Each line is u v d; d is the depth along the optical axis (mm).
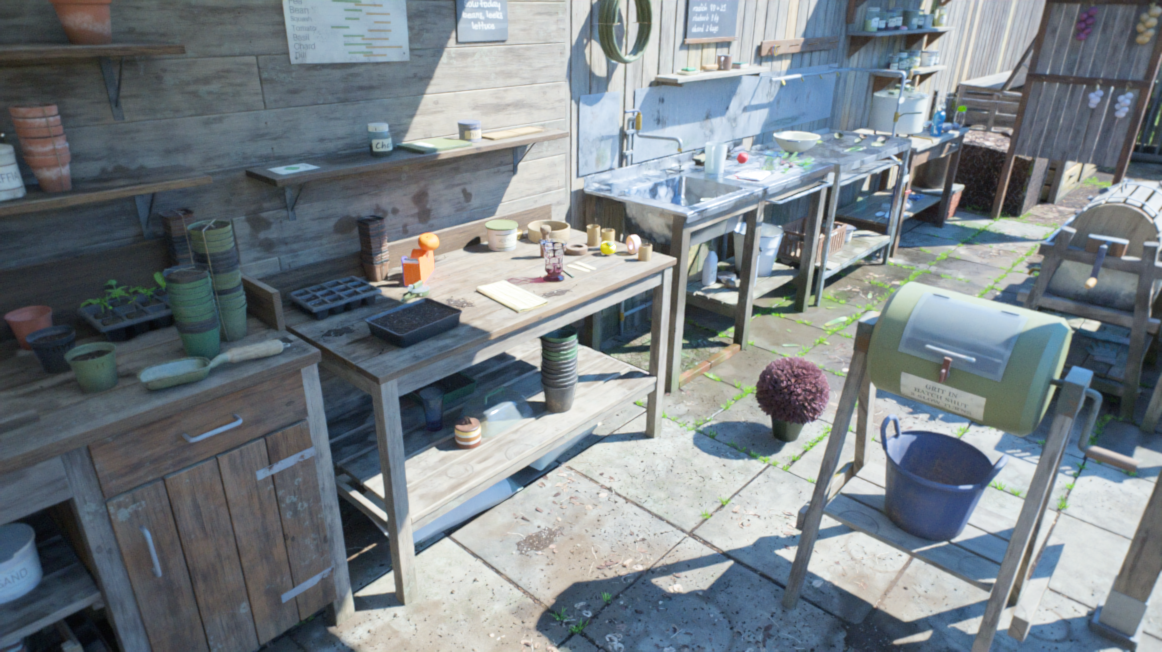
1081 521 2648
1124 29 5319
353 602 2239
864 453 2340
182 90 1996
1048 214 6431
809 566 2407
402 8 2400
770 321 4225
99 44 1710
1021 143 5964
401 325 2085
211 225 1736
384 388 1923
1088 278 3286
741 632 2151
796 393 2888
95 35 1696
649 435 3093
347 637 2121
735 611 2227
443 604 2237
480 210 2904
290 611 1995
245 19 2063
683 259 3173
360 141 2430
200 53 2003
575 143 3336
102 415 1518
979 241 5683
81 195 1723
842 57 5099
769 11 4233
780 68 4515
